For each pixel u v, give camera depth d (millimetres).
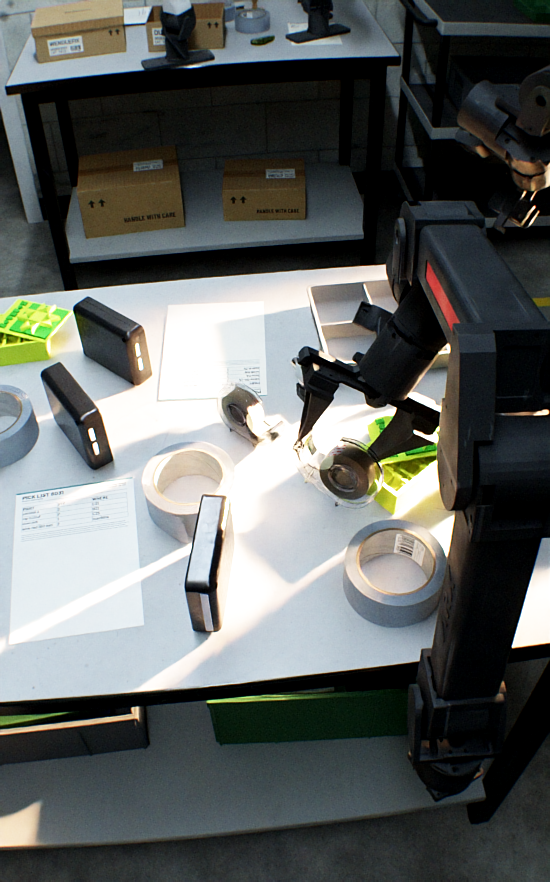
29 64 2109
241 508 933
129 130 2773
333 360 731
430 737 636
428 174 2505
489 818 1436
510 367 467
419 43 2642
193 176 2842
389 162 2992
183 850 1447
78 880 1402
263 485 956
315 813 1328
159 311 1191
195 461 950
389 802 1338
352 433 1013
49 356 1123
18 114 2653
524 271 2719
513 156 838
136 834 1302
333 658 799
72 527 915
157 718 1452
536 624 820
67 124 2633
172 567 877
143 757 1400
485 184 2877
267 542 899
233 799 1346
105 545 897
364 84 2743
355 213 2646
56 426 1028
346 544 896
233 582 863
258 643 812
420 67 2711
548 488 468
